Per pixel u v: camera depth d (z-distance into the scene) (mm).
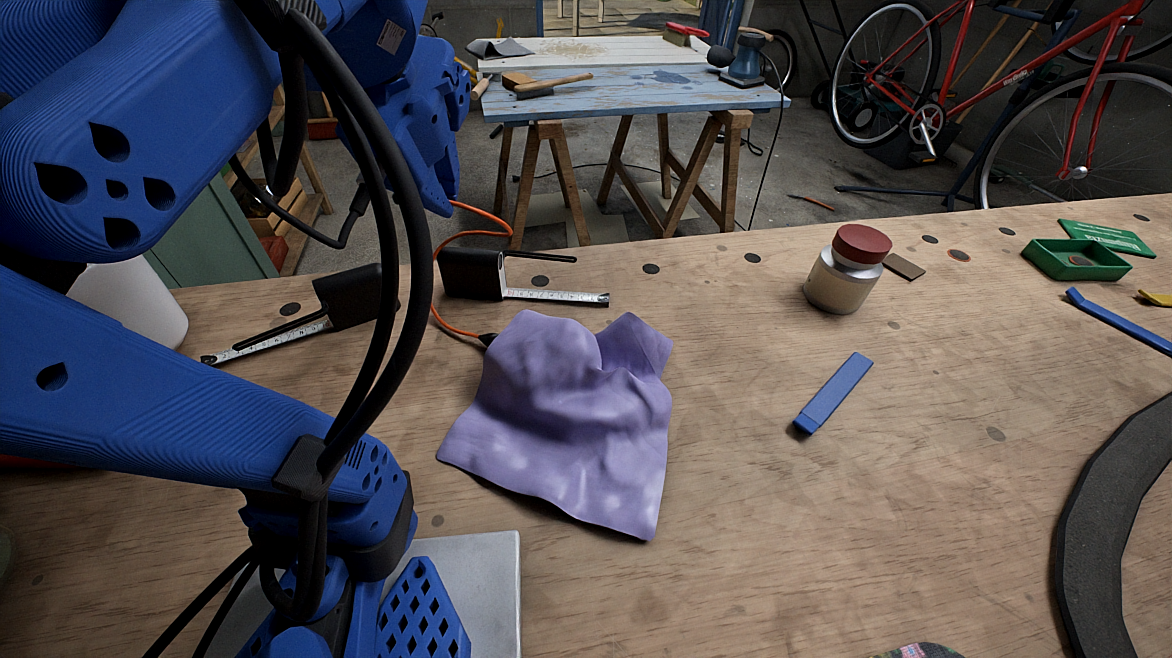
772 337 400
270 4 84
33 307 62
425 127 202
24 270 67
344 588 183
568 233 2111
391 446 312
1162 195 633
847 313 423
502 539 257
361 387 107
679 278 456
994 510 292
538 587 253
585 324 404
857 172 2683
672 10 6114
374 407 103
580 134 2951
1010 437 332
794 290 448
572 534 274
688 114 3275
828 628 242
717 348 388
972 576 263
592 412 305
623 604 248
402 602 217
